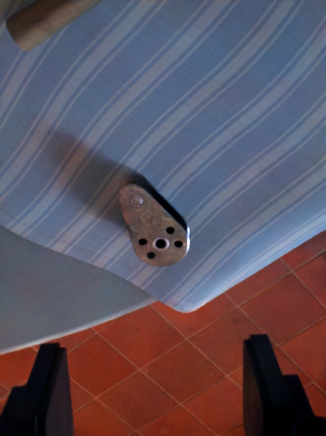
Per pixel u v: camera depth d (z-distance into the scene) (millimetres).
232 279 364
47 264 359
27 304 374
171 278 357
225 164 325
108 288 366
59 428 166
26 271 362
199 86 305
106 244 350
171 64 300
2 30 294
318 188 328
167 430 1683
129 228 328
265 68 300
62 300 372
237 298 1464
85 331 1525
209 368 1572
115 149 322
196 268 354
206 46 295
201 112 311
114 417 1665
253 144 319
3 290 369
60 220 343
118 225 344
